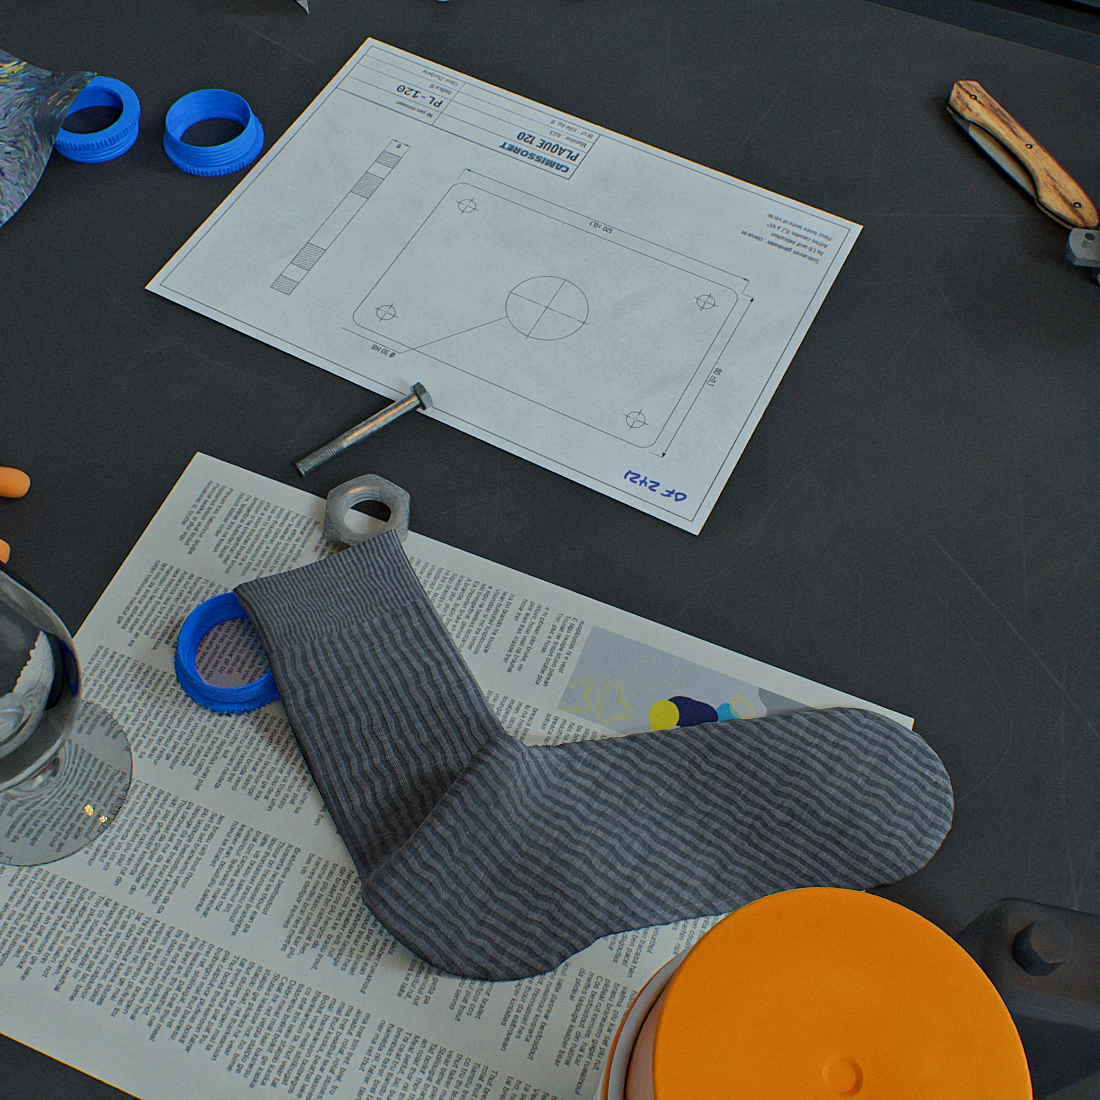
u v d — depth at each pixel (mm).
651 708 548
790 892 261
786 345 647
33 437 608
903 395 635
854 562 587
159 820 518
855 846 515
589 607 571
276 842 515
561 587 576
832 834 518
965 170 714
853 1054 246
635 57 752
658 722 545
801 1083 243
